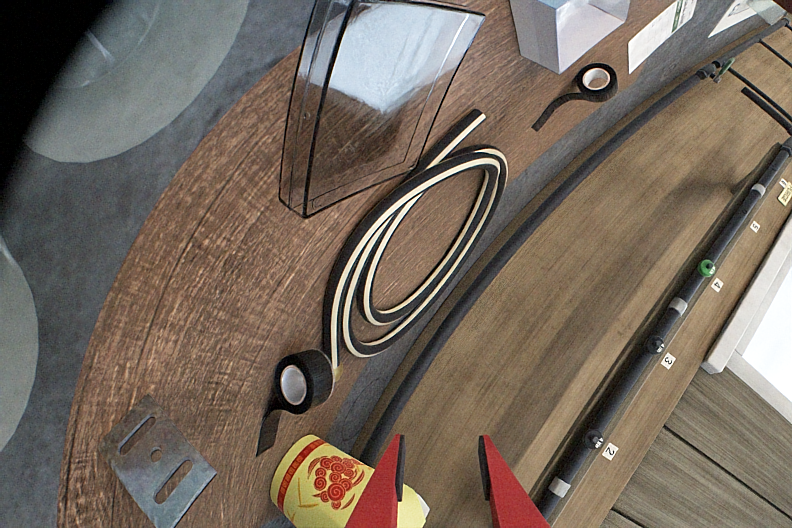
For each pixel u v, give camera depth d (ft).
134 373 0.216
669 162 1.938
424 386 1.603
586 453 1.399
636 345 1.500
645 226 1.905
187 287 0.271
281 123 0.264
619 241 1.864
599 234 1.831
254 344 0.514
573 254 1.795
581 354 1.827
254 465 0.697
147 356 0.235
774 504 2.287
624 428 1.902
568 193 1.620
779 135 2.203
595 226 1.823
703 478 2.124
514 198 1.494
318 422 1.017
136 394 0.231
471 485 1.684
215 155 0.195
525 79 0.753
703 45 1.683
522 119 0.950
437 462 1.631
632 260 1.889
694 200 1.991
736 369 2.247
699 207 2.001
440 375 1.625
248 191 0.293
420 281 1.211
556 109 1.083
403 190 0.637
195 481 0.287
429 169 0.664
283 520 1.020
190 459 0.293
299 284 0.568
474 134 0.797
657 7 0.851
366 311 0.881
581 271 1.811
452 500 1.656
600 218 1.829
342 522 0.883
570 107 1.162
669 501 2.066
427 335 1.597
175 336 0.284
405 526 1.017
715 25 1.440
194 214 0.218
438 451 1.632
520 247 1.713
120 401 0.198
